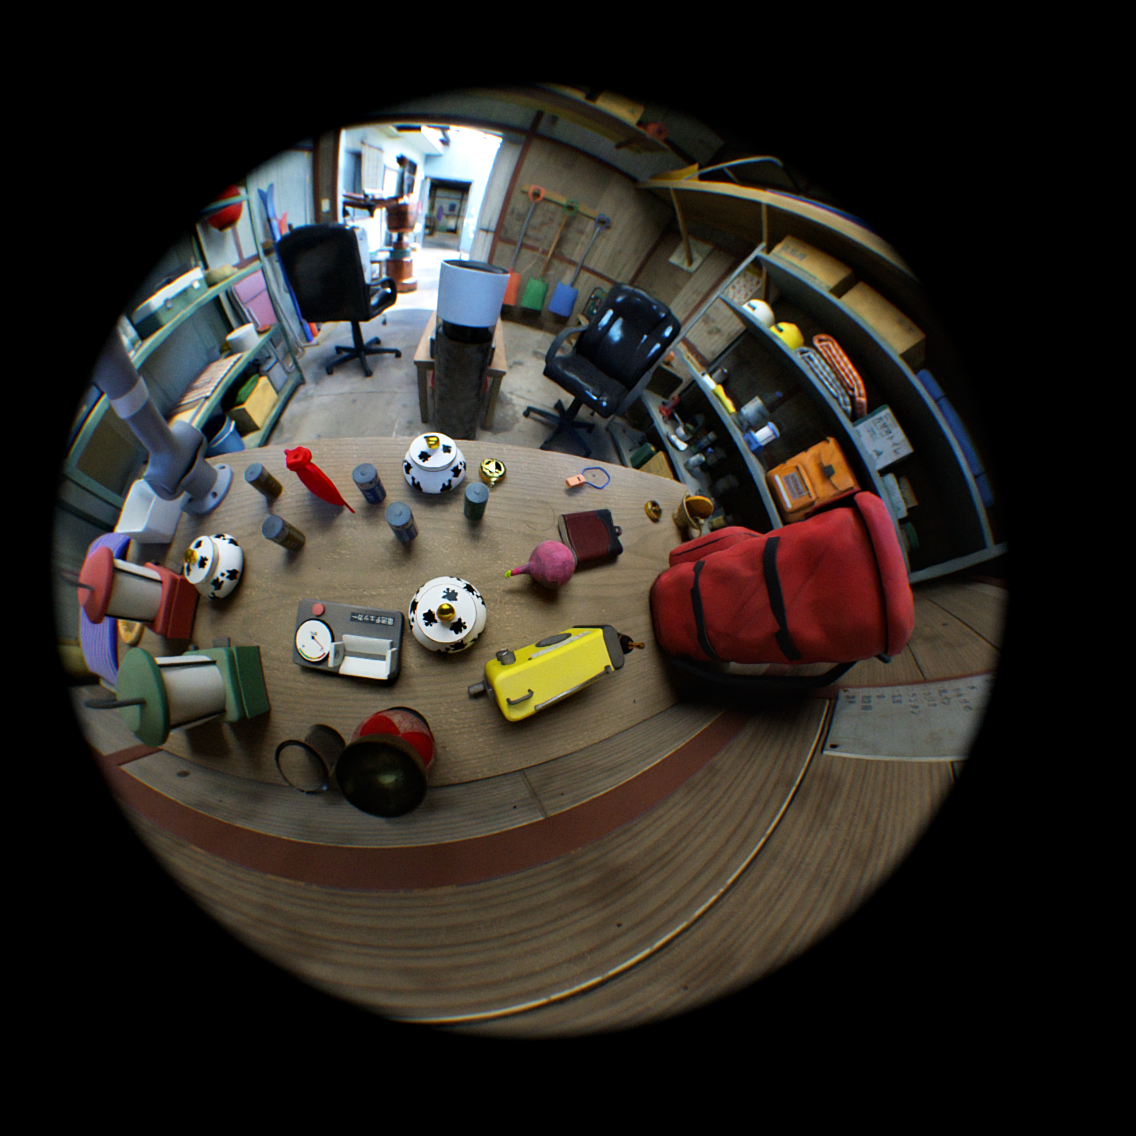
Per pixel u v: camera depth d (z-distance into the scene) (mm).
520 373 1699
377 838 123
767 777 126
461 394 832
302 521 254
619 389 1166
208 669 106
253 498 226
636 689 364
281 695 188
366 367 1120
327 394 1063
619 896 67
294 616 223
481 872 102
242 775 115
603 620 377
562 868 105
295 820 102
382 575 281
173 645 113
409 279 1510
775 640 192
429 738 199
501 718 282
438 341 614
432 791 221
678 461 1210
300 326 973
